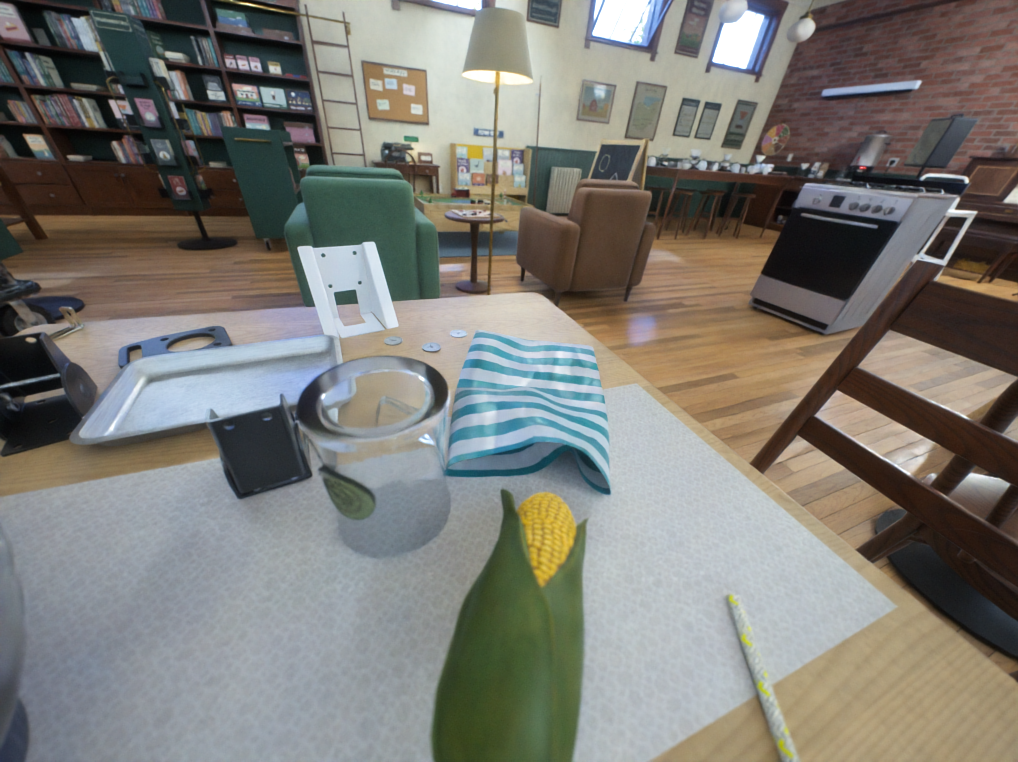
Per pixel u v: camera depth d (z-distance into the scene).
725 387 1.821
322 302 0.438
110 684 0.161
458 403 0.337
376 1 4.137
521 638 0.134
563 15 4.845
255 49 3.995
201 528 0.226
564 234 2.254
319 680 0.167
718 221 7.274
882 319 0.508
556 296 2.544
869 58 5.455
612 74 5.472
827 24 5.849
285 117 4.397
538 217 2.529
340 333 0.461
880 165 5.529
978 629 0.890
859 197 2.139
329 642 0.180
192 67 3.770
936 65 4.866
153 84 2.661
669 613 0.202
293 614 0.189
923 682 0.183
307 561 0.213
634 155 3.071
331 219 1.729
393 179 1.831
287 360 0.399
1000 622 0.897
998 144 4.505
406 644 0.181
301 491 0.255
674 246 4.804
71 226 3.625
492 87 5.008
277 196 3.088
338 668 0.171
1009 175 4.241
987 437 0.425
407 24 4.338
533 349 0.457
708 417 1.594
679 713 0.166
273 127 4.408
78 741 0.146
